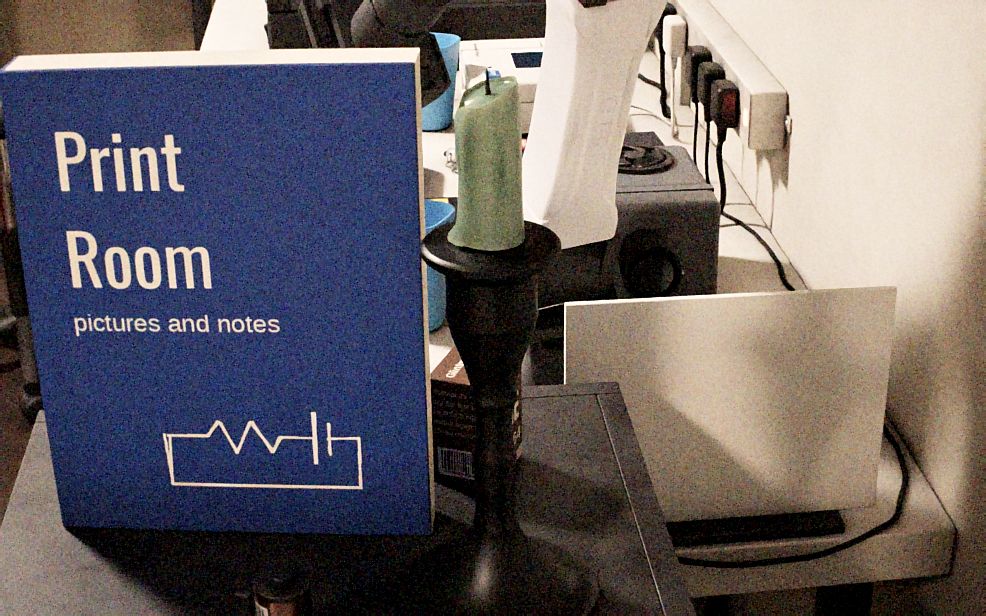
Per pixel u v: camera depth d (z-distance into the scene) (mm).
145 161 712
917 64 1082
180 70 694
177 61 701
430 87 1335
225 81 696
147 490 785
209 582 754
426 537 790
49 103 702
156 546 782
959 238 1022
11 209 2863
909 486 1091
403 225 721
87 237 729
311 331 745
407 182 713
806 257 1403
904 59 1109
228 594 745
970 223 1001
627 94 1016
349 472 776
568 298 1116
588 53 978
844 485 1044
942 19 1026
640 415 1006
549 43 1013
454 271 646
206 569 764
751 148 1448
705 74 1518
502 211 649
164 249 730
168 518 791
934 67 1049
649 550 777
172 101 700
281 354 751
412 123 701
